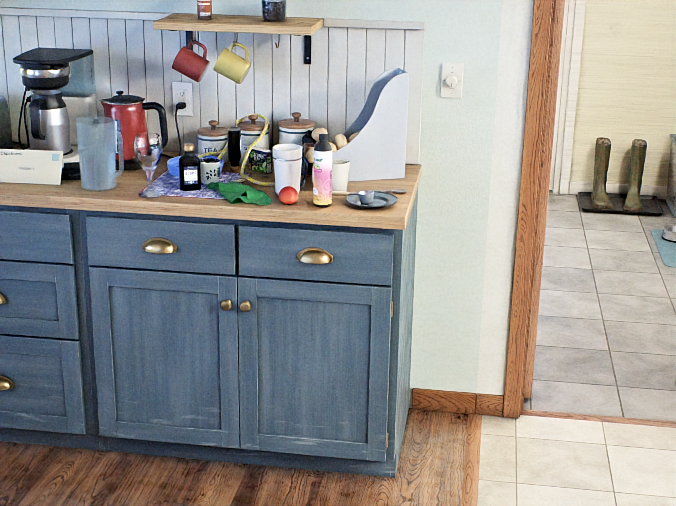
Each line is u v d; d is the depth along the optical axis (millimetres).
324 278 3147
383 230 3092
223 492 3342
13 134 3765
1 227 3249
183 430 3390
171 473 3443
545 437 3706
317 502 3297
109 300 3284
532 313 3845
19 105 3725
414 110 3525
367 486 3388
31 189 3228
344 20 3450
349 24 3452
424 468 3498
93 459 3518
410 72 3486
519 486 3403
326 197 3088
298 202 3144
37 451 3560
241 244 3150
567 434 3729
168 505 3268
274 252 3143
